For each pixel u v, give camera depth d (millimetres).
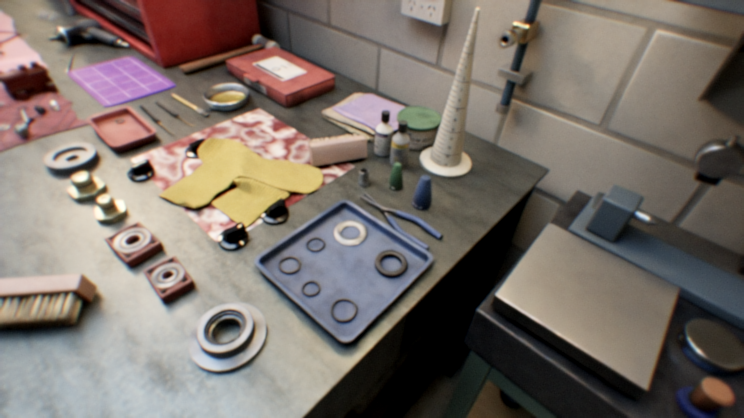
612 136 782
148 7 1028
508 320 571
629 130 755
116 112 912
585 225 696
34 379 479
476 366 671
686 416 483
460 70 706
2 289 517
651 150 747
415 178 809
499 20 823
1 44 1196
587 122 802
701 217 744
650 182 773
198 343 512
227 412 461
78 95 996
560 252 621
